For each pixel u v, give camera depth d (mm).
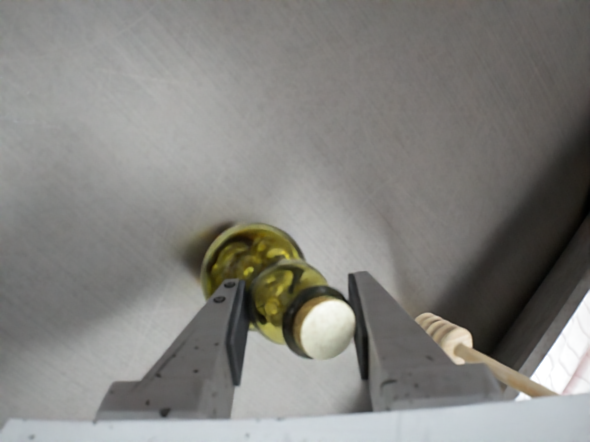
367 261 208
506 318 256
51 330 155
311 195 191
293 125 183
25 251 148
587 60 257
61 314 156
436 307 230
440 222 223
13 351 150
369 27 191
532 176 248
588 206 276
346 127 193
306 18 178
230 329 119
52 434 73
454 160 221
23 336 151
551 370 244
